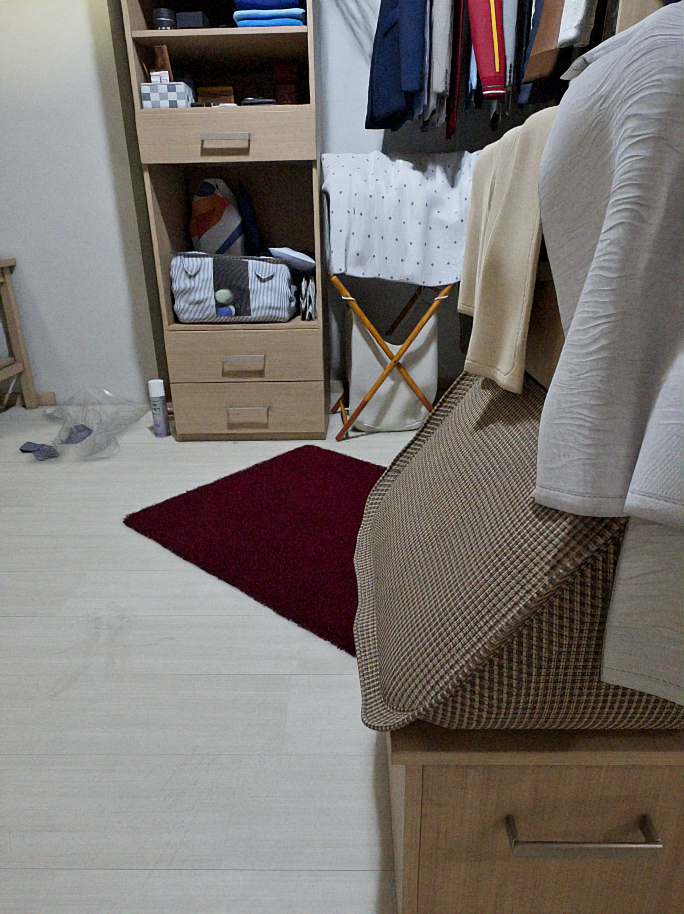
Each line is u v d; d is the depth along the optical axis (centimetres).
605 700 50.4
